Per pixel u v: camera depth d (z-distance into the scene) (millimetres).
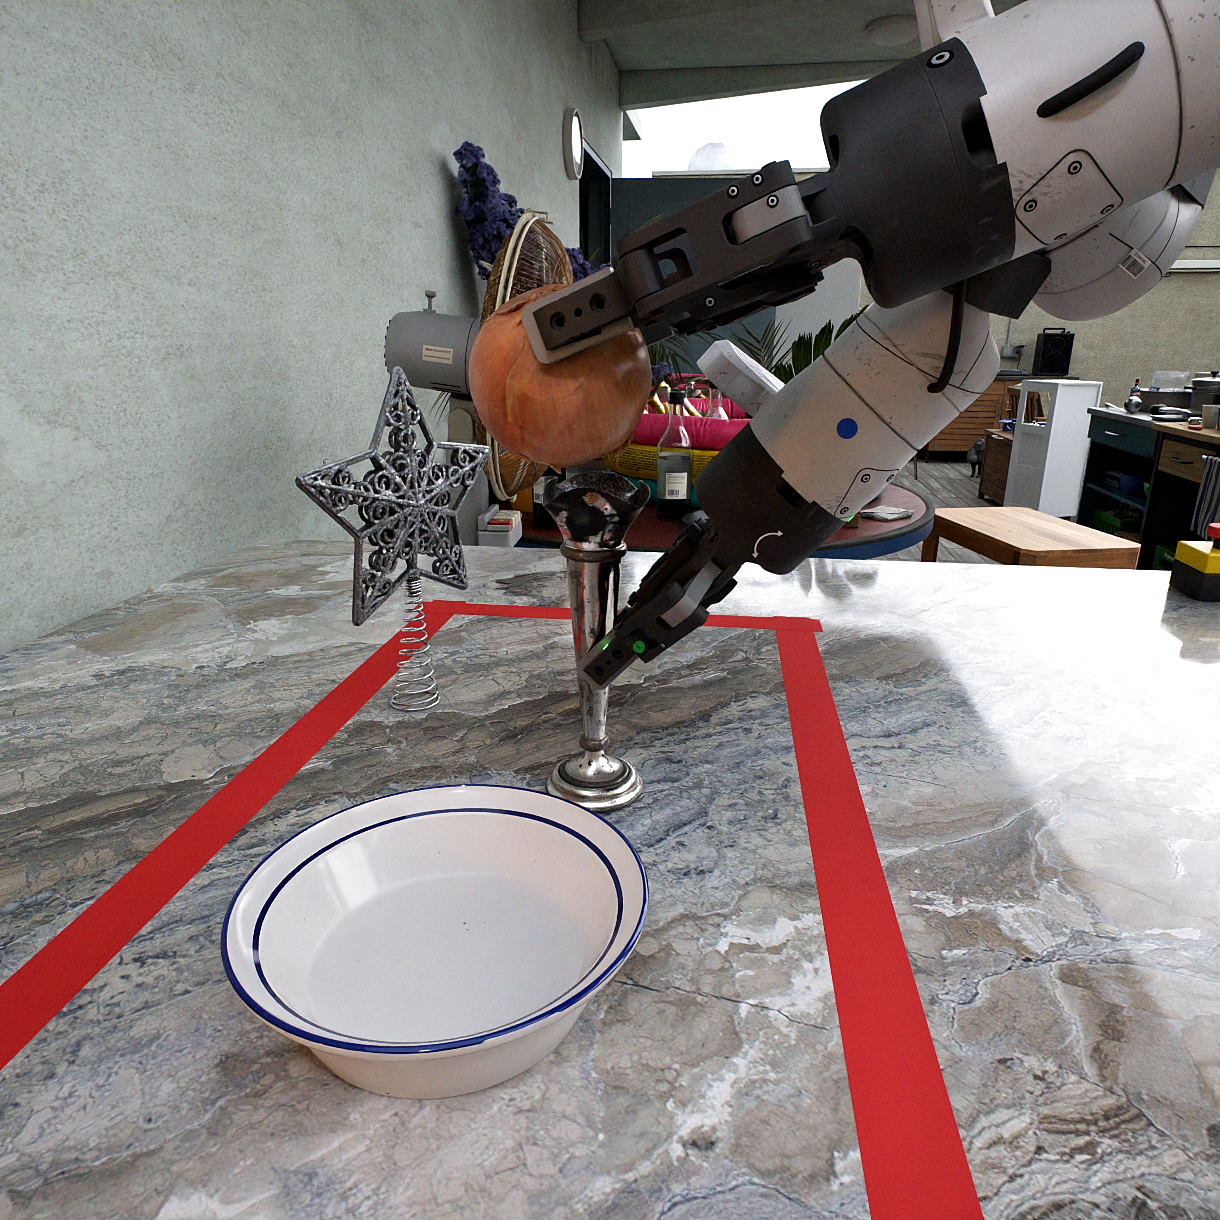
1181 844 493
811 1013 369
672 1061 344
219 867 468
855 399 403
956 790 551
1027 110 258
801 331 5869
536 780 560
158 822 511
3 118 1002
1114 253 365
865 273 310
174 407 1331
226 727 634
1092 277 375
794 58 5170
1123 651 794
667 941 413
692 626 431
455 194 2545
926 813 524
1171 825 512
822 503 423
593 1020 365
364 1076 319
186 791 545
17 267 1032
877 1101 327
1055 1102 327
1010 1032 360
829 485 418
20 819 513
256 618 875
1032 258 363
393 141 2089
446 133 2445
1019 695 696
